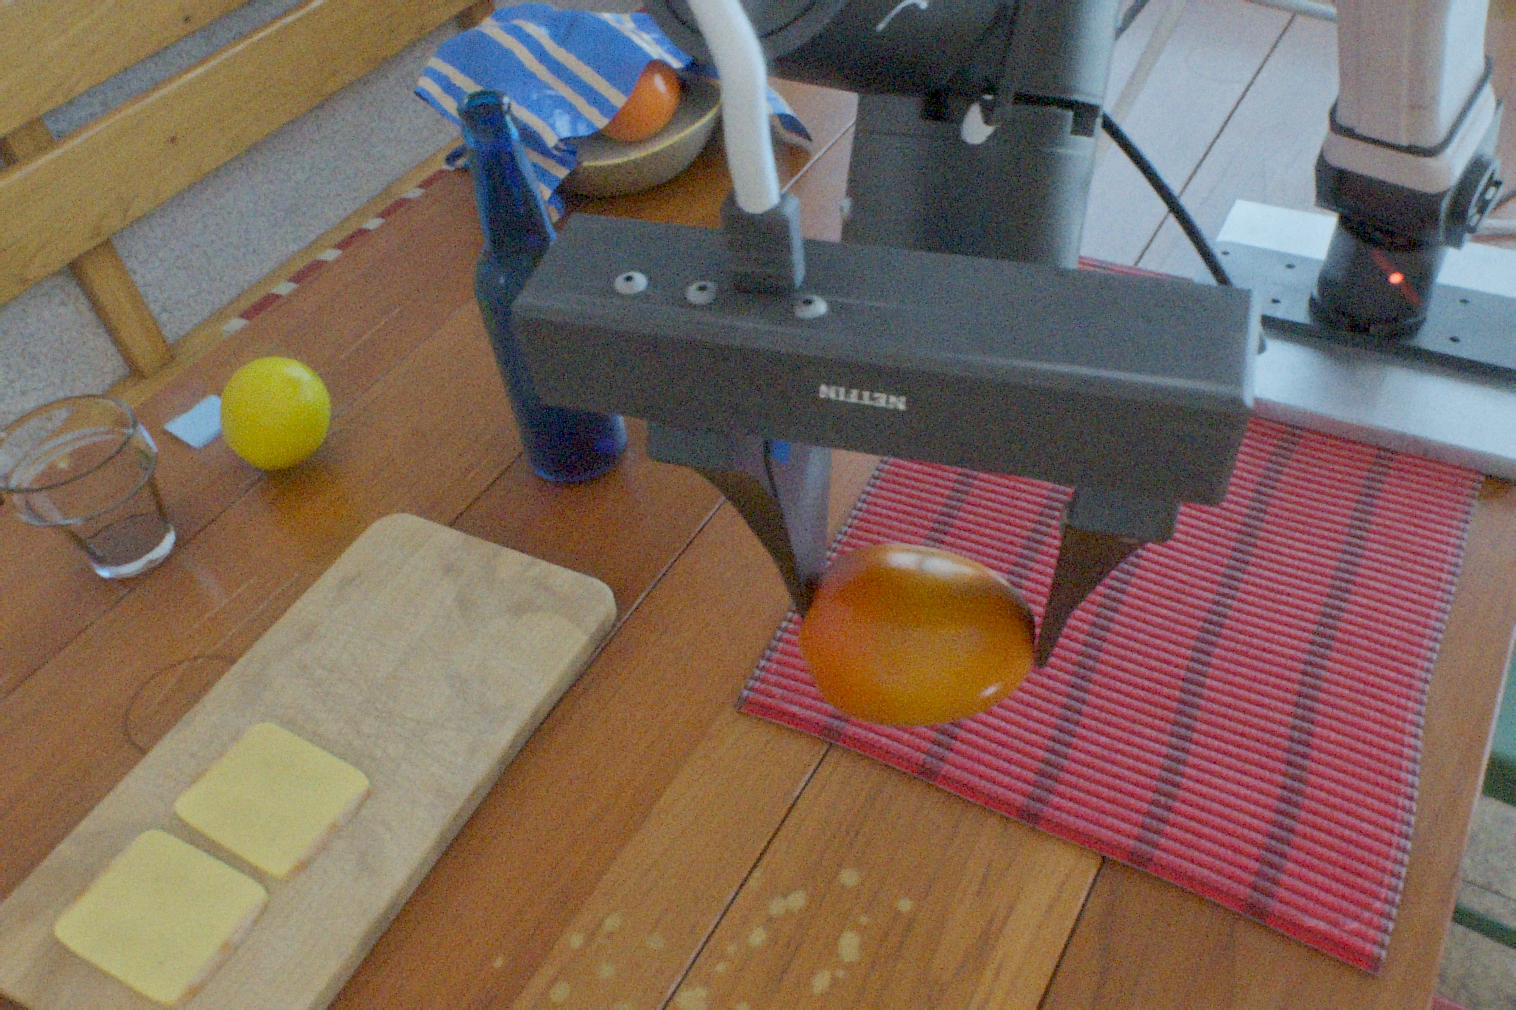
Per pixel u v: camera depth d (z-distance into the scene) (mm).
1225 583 643
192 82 1229
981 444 211
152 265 1315
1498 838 1317
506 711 606
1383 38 532
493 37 914
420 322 865
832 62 224
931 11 225
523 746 613
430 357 836
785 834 565
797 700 612
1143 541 279
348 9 1363
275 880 551
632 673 636
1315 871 529
